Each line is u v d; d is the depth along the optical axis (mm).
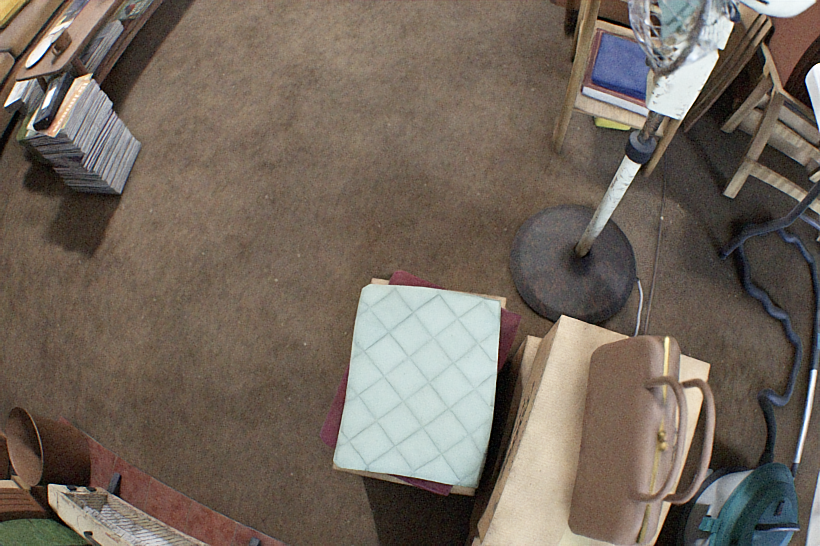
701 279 1224
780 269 1199
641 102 1132
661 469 464
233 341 1305
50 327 1389
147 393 1283
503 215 1339
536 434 669
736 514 747
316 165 1449
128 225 1466
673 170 1332
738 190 1242
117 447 1240
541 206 1336
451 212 1357
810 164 1291
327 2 1689
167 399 1272
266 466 1193
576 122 1411
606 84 1147
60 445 1081
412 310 829
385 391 794
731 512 758
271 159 1475
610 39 1172
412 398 786
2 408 1316
